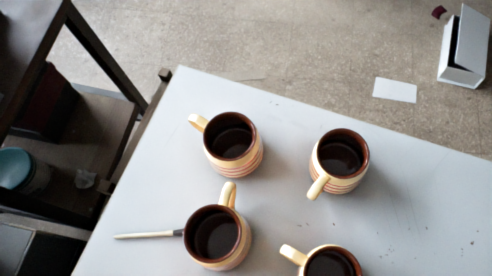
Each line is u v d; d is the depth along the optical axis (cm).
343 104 154.7
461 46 149.4
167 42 162.2
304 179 65.4
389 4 172.6
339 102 155.0
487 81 160.4
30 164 100.4
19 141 113.9
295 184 65.0
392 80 159.0
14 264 59.3
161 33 163.6
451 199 65.0
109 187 89.1
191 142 67.0
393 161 67.0
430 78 160.1
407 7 172.3
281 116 69.3
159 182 64.4
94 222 109.1
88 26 89.0
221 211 61.9
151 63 158.5
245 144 66.3
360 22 168.7
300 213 63.4
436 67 162.0
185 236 53.8
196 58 159.9
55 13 75.4
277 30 165.9
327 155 66.0
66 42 160.6
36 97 100.5
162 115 68.6
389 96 156.4
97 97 119.6
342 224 63.0
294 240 61.8
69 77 155.1
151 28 164.3
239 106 69.7
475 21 156.1
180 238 61.4
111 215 62.3
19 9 75.4
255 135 59.2
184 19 166.4
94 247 60.5
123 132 115.9
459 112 155.1
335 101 155.1
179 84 70.8
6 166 100.2
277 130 68.3
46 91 104.2
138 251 60.5
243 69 158.8
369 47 164.4
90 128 116.0
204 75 71.6
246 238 56.2
